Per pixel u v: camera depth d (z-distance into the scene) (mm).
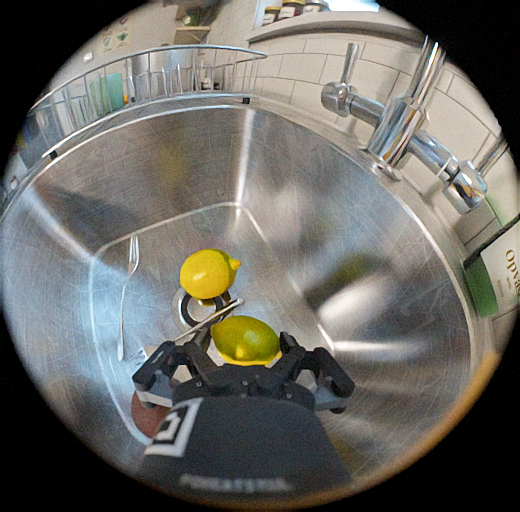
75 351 67
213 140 192
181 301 187
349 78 81
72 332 78
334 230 141
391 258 94
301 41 129
